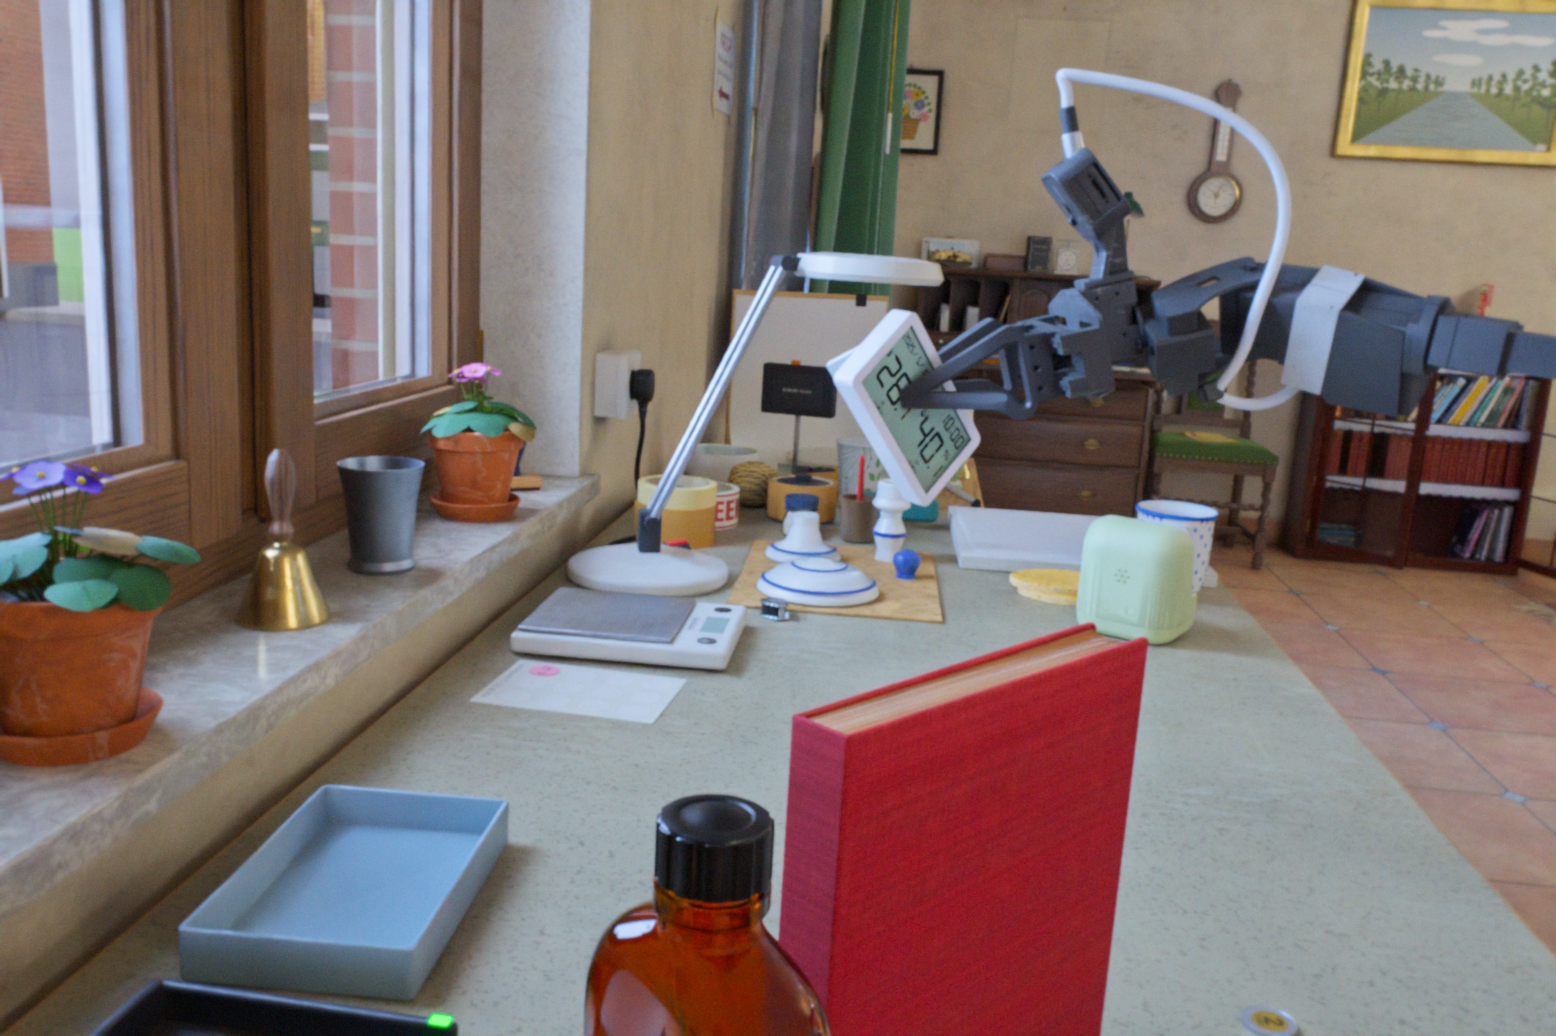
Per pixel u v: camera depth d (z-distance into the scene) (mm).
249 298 1015
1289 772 956
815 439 2482
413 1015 556
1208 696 1116
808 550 1482
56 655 650
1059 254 5083
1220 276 747
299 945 606
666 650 1097
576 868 747
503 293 1511
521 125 1470
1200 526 1399
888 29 2525
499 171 1483
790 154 2526
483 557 1166
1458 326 675
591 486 1537
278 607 905
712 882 326
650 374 1608
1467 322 672
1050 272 5305
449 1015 600
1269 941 711
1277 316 732
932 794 452
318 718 900
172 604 942
